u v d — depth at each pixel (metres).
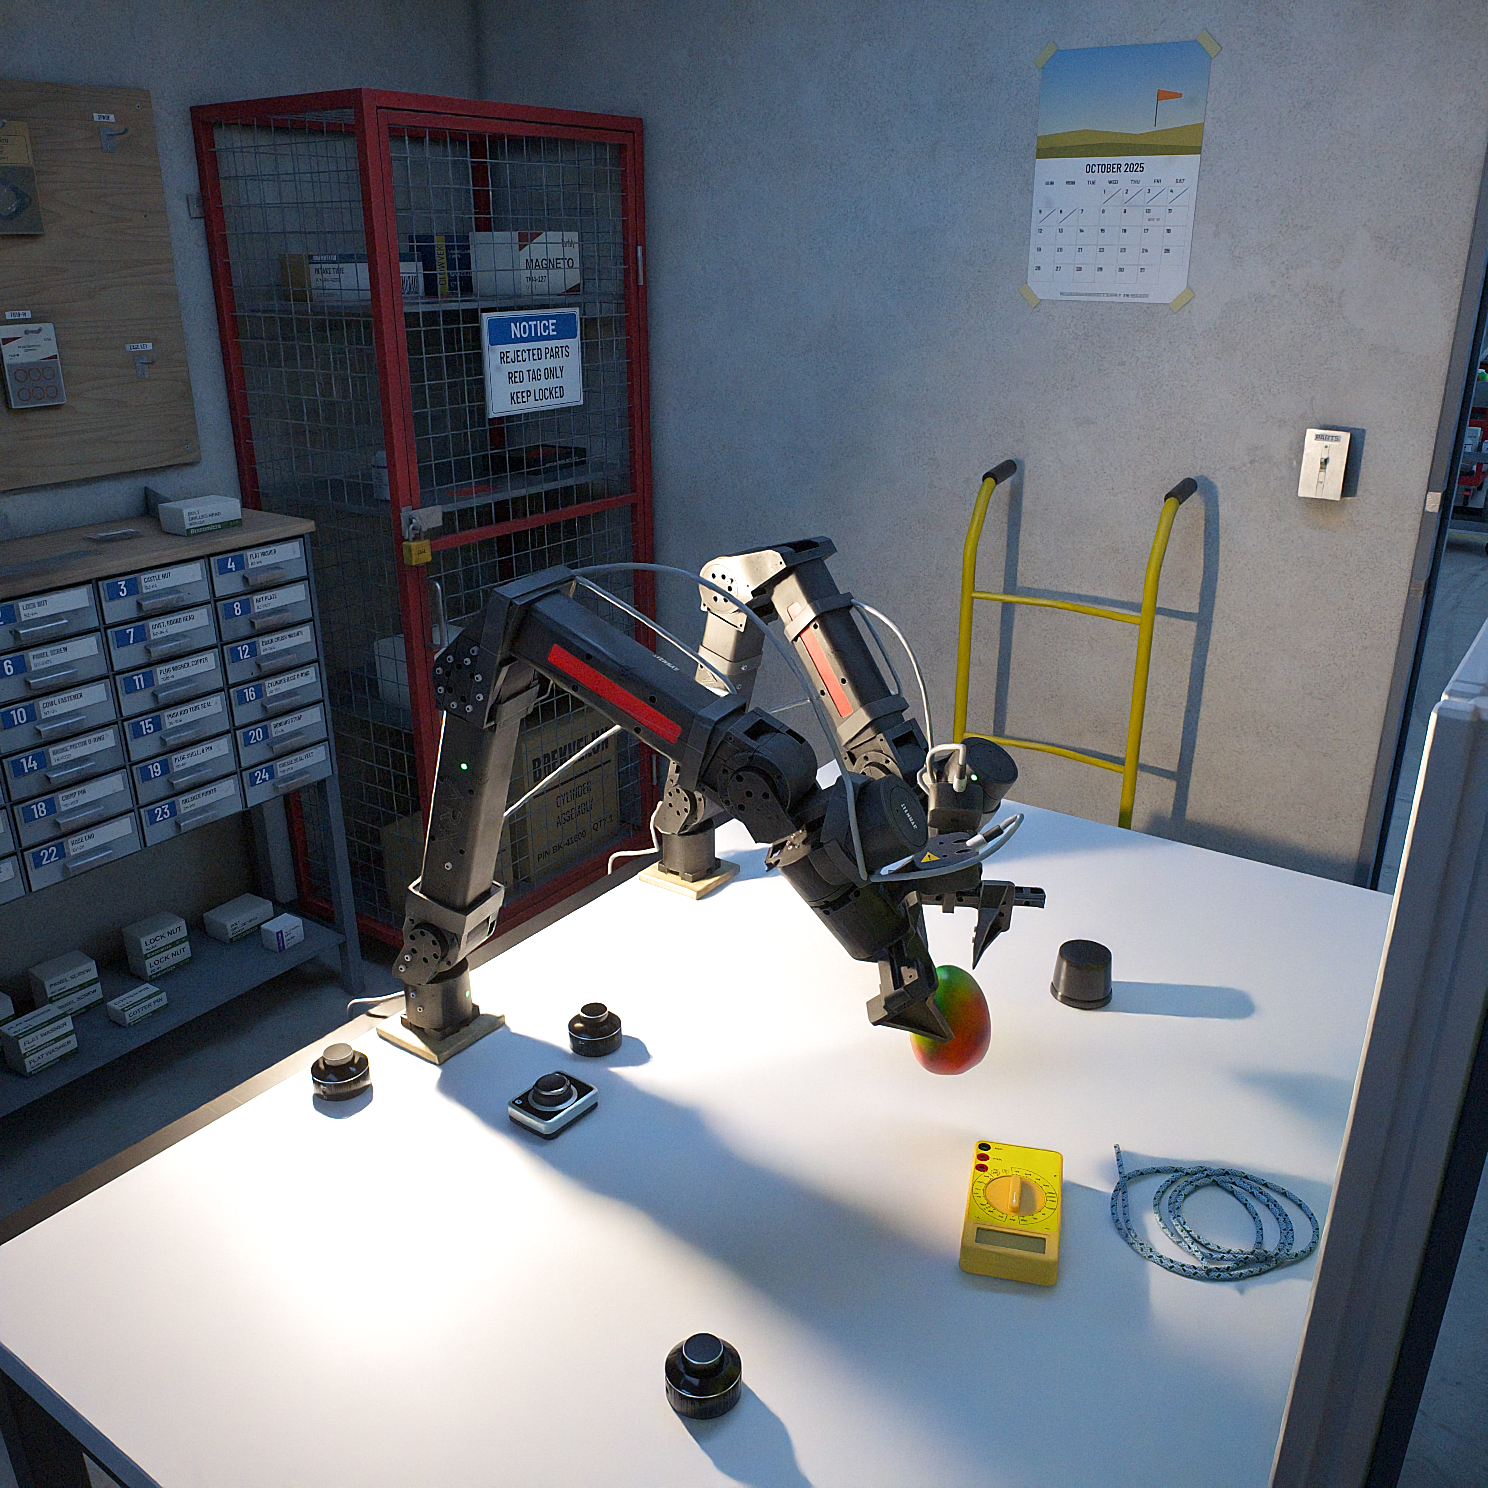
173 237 2.486
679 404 2.970
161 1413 0.824
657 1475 0.785
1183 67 2.167
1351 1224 0.274
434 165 2.959
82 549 2.266
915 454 2.671
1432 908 0.246
